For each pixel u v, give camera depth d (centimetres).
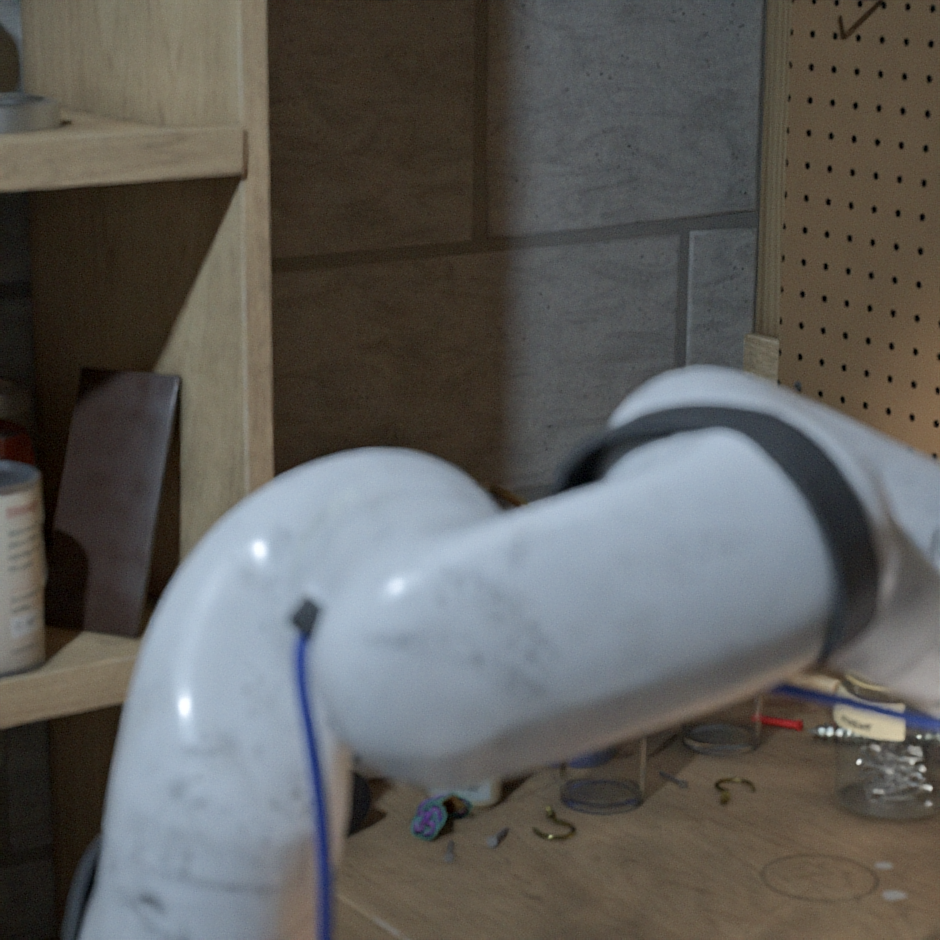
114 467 147.4
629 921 147.1
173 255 145.9
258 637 86.0
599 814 163.7
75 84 153.9
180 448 148.5
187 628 85.7
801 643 78.2
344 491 85.3
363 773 168.9
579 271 190.7
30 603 138.2
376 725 76.4
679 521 76.5
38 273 162.3
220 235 140.7
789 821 162.7
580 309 191.5
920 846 158.7
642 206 192.9
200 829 82.9
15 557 136.6
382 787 168.3
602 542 76.3
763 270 200.7
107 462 147.7
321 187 175.6
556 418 192.4
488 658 76.0
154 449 146.5
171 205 145.3
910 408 183.6
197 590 86.5
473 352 186.4
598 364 193.7
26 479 138.6
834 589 77.3
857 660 86.9
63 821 171.1
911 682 87.3
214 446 144.8
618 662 76.9
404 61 177.5
